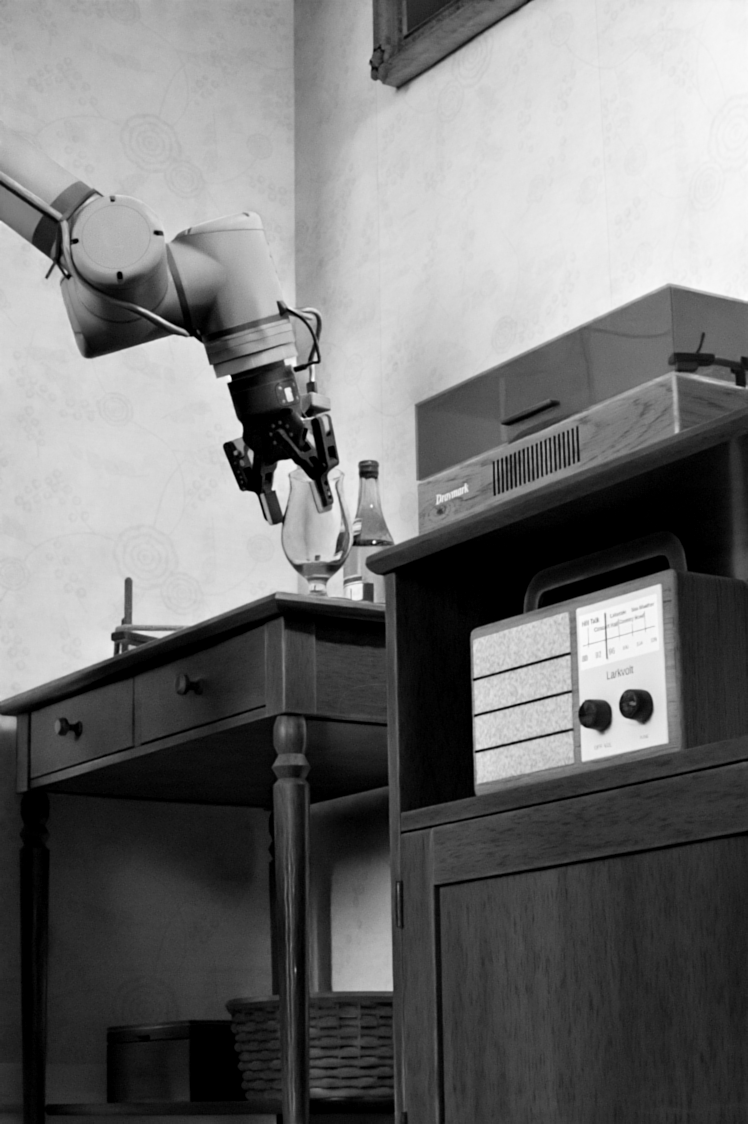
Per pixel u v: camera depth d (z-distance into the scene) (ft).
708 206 8.912
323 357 11.319
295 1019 7.878
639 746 6.628
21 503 10.559
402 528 10.525
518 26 10.191
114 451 10.882
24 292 10.802
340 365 11.170
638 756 6.635
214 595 11.008
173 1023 9.168
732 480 6.556
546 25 10.004
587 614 6.897
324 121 11.596
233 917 10.686
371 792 10.487
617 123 9.479
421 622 7.562
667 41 9.250
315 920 10.772
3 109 10.949
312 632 8.234
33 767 9.898
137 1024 9.476
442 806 7.159
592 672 6.846
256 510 11.238
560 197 9.767
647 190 9.256
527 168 10.003
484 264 10.204
